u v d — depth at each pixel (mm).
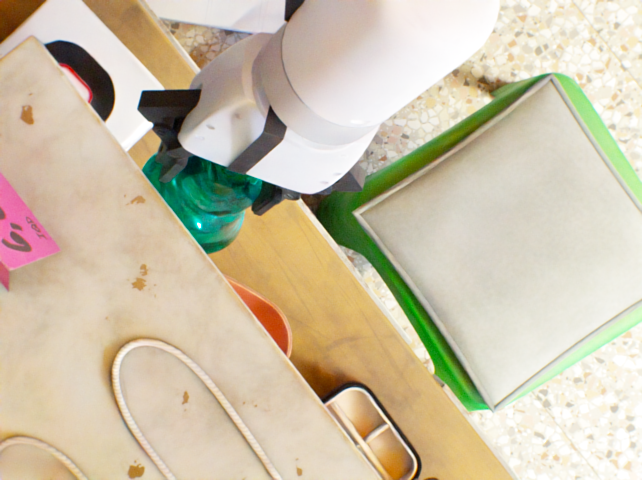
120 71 1011
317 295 1041
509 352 1370
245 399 641
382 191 1403
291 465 640
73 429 642
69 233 644
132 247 643
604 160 1383
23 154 645
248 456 640
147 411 641
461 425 1037
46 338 643
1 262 596
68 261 644
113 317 643
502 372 1372
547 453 1792
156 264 643
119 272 643
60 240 644
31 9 1050
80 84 1012
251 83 680
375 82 597
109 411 642
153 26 1048
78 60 1012
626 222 1371
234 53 693
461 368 1397
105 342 643
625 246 1369
